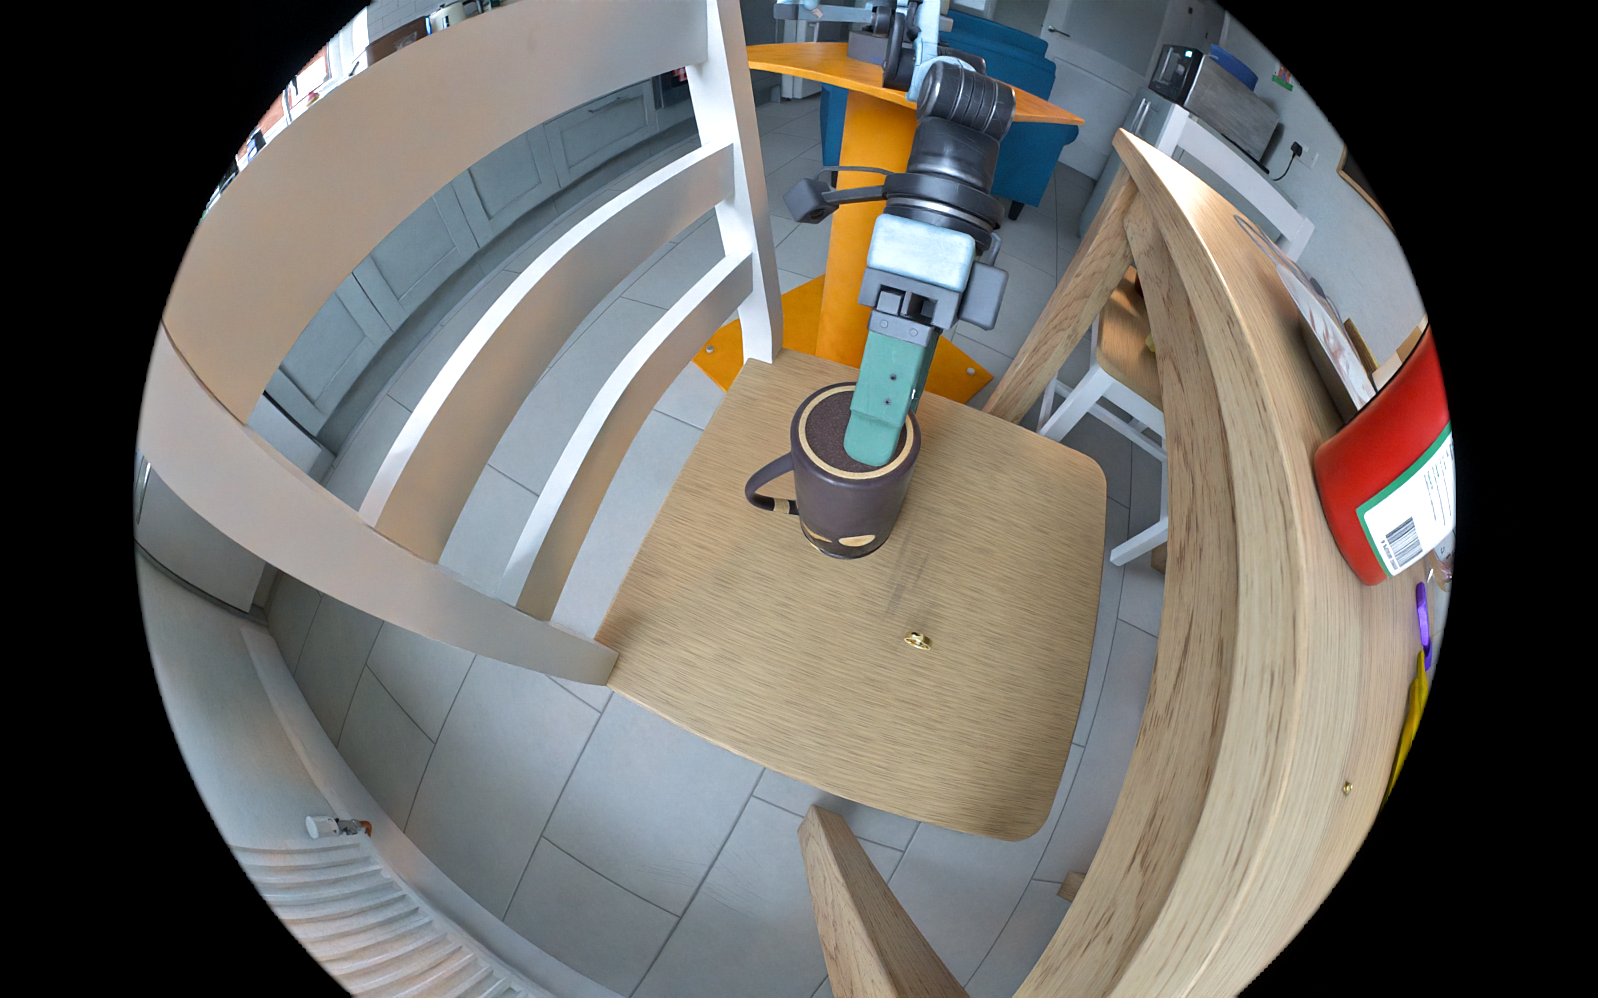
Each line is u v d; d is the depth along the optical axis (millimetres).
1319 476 73
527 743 661
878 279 199
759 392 437
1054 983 80
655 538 370
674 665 328
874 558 372
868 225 636
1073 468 422
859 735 312
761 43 1509
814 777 297
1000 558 377
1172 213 178
